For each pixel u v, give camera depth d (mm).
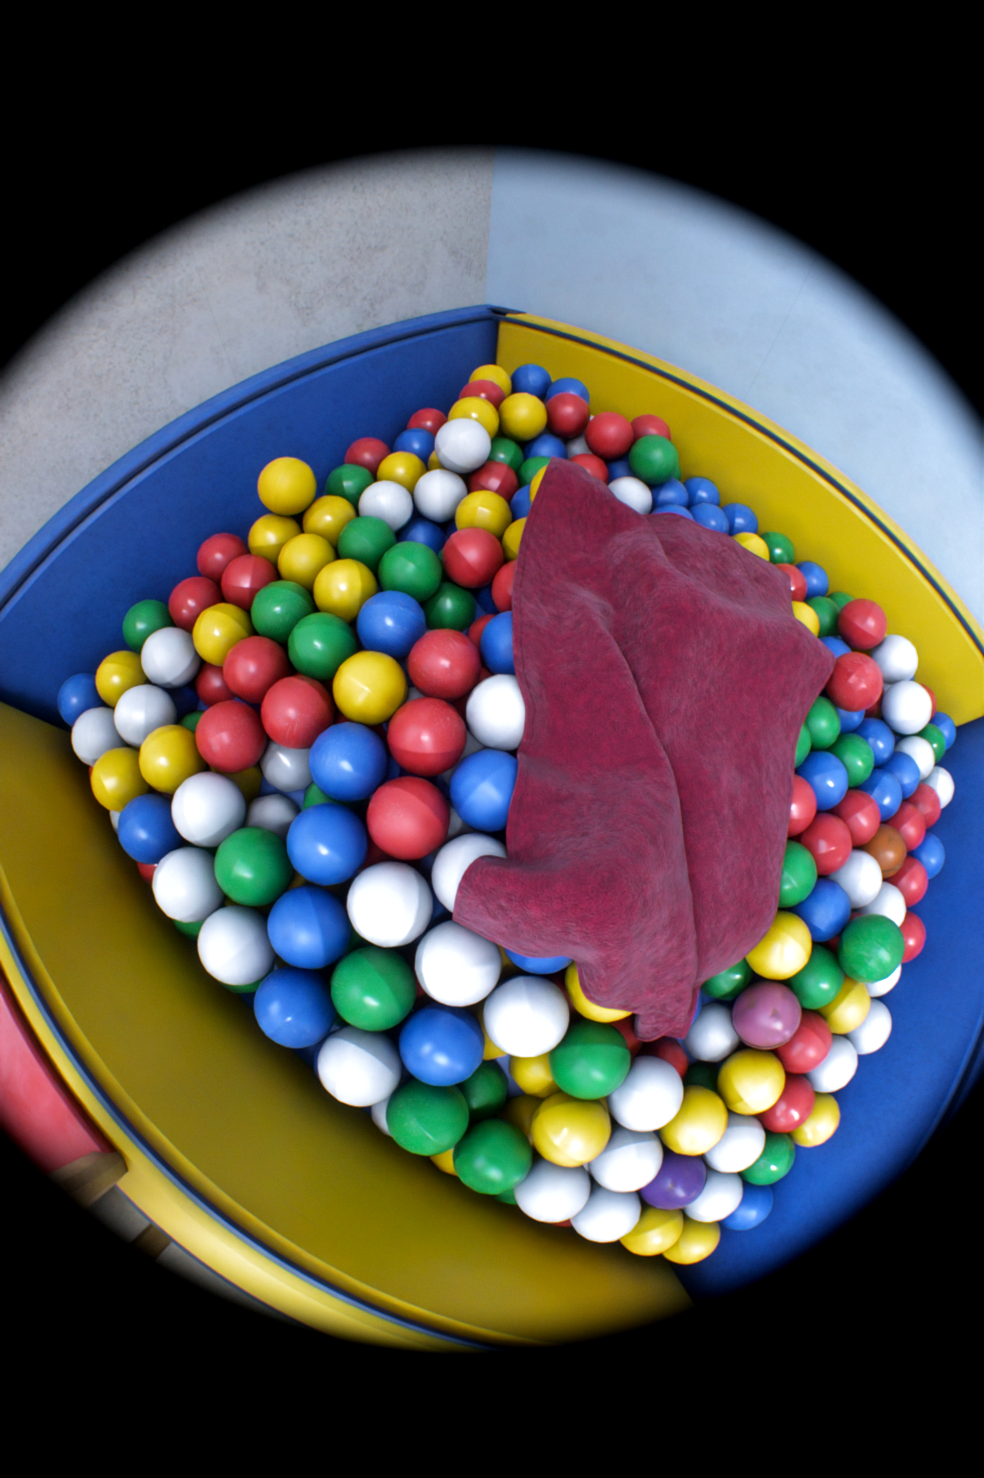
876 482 328
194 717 373
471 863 265
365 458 445
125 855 339
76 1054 124
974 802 302
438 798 311
